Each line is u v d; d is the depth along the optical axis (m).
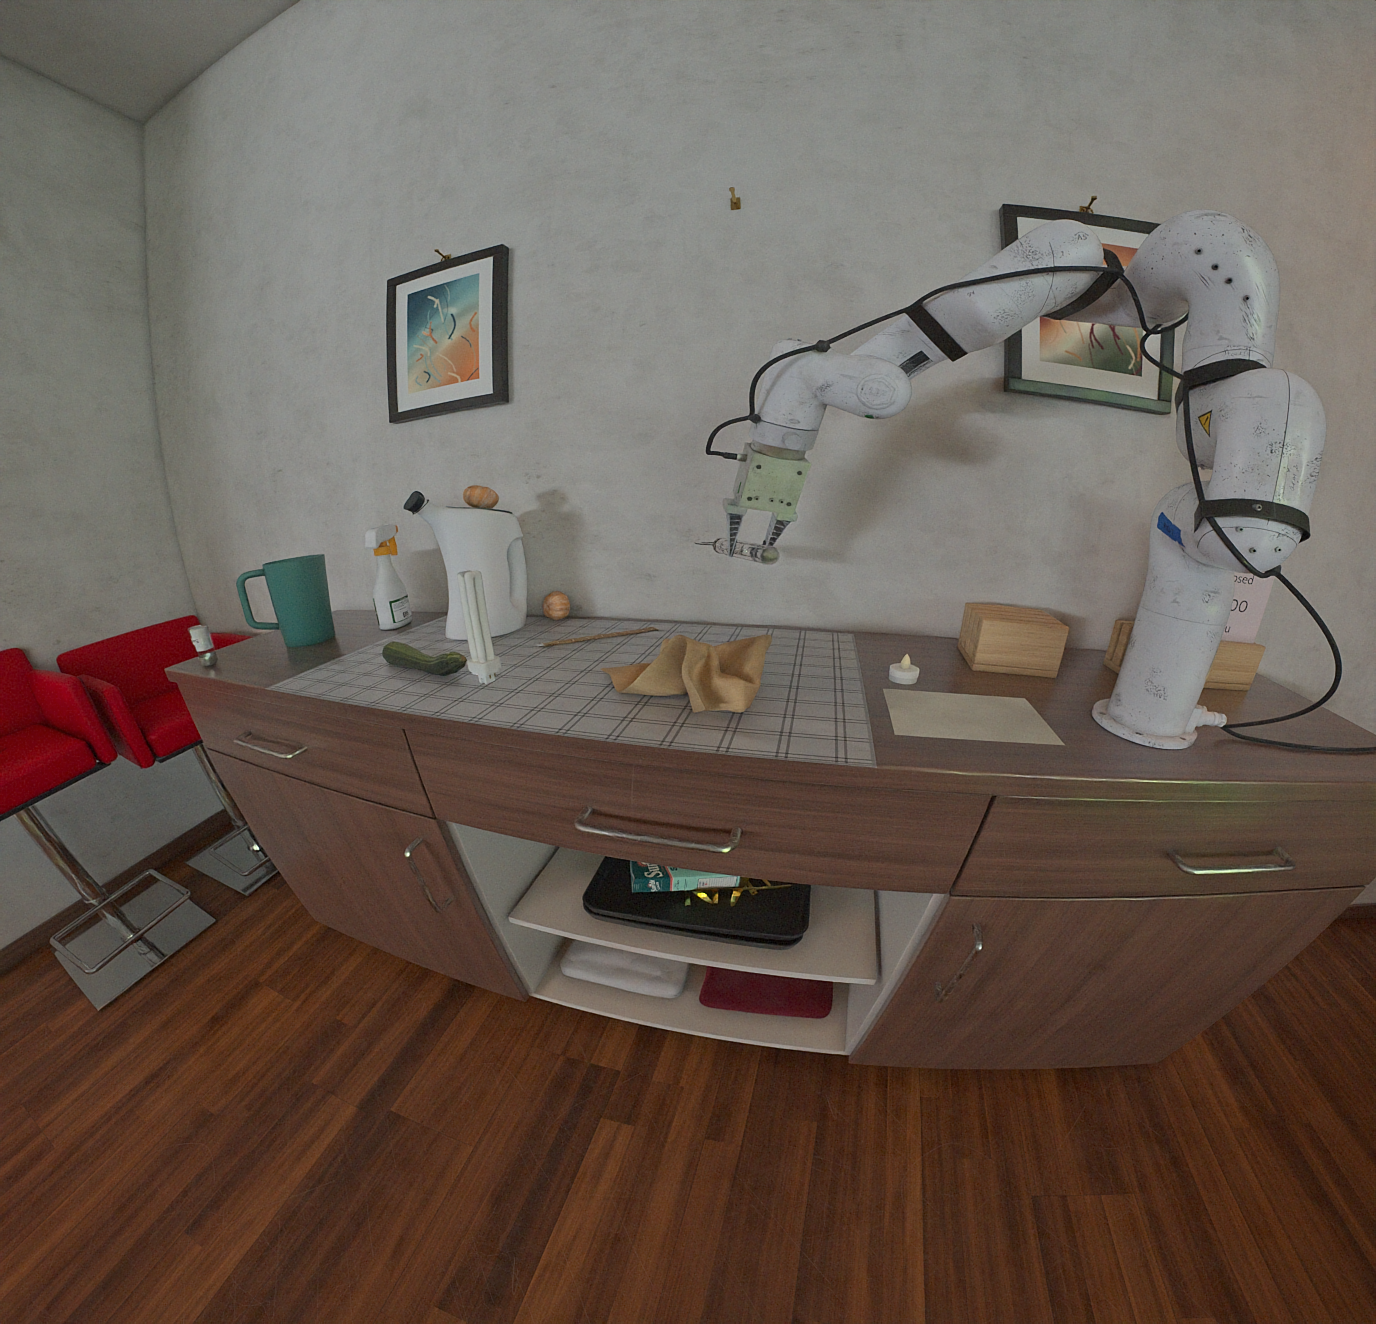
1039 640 0.594
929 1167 0.528
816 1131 0.625
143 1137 0.427
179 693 1.107
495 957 0.766
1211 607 0.353
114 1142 0.400
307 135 0.576
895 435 0.691
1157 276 0.270
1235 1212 0.324
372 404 0.849
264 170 0.623
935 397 0.649
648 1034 0.852
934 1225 0.430
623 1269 0.394
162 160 0.625
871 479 0.729
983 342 0.399
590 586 0.917
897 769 0.414
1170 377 0.513
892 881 0.481
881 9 0.346
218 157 0.613
